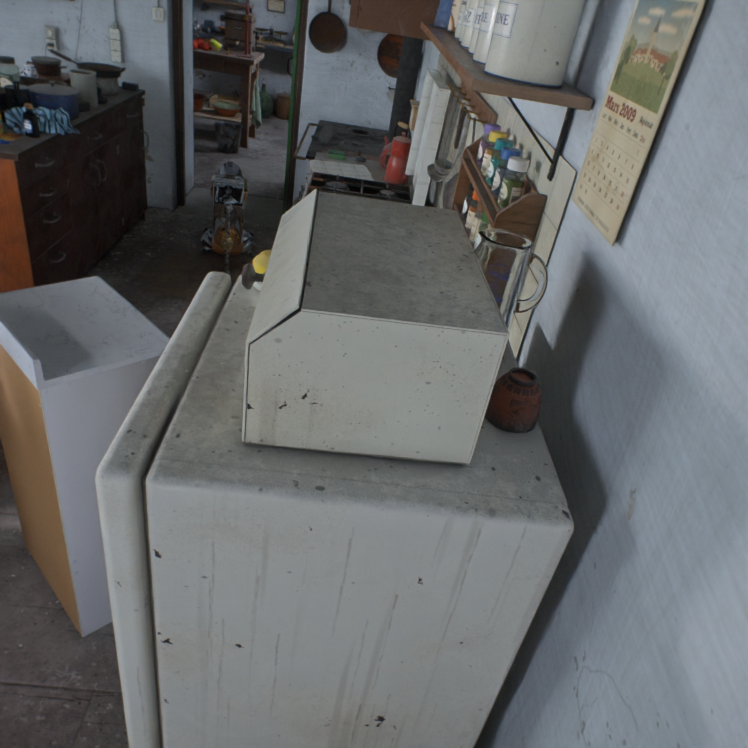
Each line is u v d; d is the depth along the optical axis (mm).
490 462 776
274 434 720
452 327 651
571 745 807
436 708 905
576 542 871
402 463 749
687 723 587
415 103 3029
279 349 658
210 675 861
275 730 939
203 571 743
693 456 626
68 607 1825
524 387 815
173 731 941
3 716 1607
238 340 926
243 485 679
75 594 1709
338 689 879
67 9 4040
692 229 679
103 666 1753
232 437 741
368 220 887
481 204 1349
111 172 3706
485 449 796
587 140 1024
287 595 767
